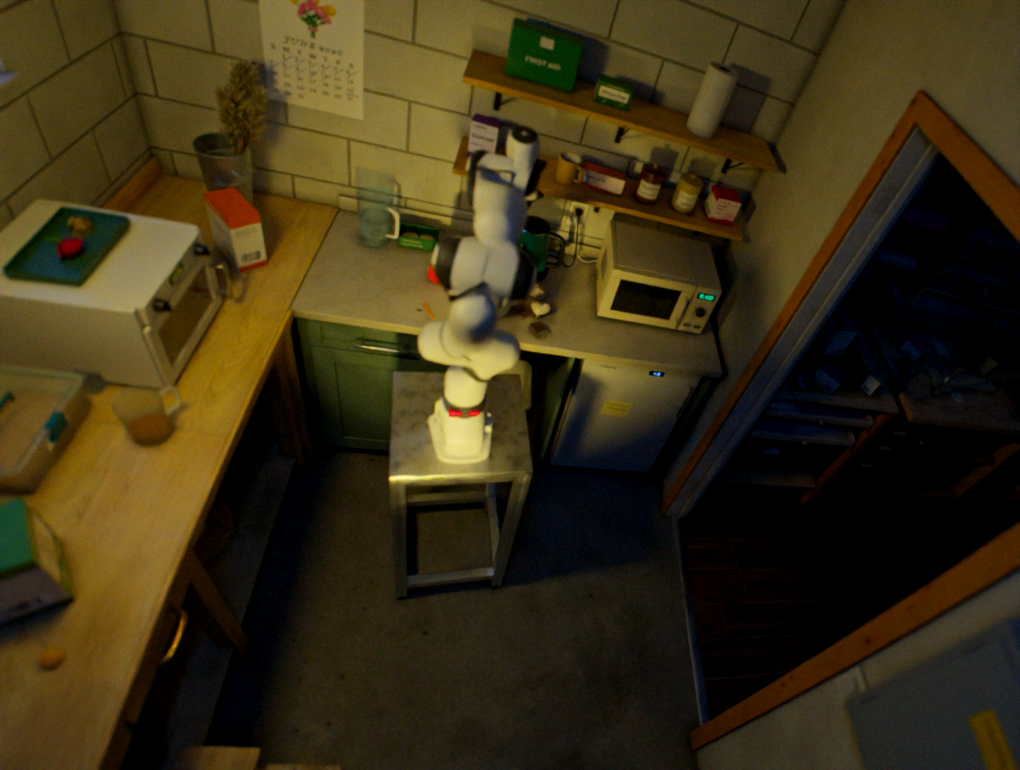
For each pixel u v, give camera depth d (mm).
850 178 1719
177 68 1654
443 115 1941
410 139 1981
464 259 1179
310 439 2196
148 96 1693
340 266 1926
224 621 1567
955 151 1299
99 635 1034
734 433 2373
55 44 1309
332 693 1820
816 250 1848
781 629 2644
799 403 2639
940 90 1391
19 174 1278
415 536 2286
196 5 1544
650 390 2431
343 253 1970
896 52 1580
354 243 2022
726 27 1886
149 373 1349
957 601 1120
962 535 3537
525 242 2136
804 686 1544
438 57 1797
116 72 1562
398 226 2000
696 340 2399
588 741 2032
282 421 1991
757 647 2538
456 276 1187
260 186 1996
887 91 1598
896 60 1575
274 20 1617
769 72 2027
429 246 2132
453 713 1926
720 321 2511
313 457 2274
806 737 1523
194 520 1244
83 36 1399
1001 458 3294
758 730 1752
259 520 1952
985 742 913
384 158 2014
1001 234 2778
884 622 1301
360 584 2082
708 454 2465
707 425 2483
